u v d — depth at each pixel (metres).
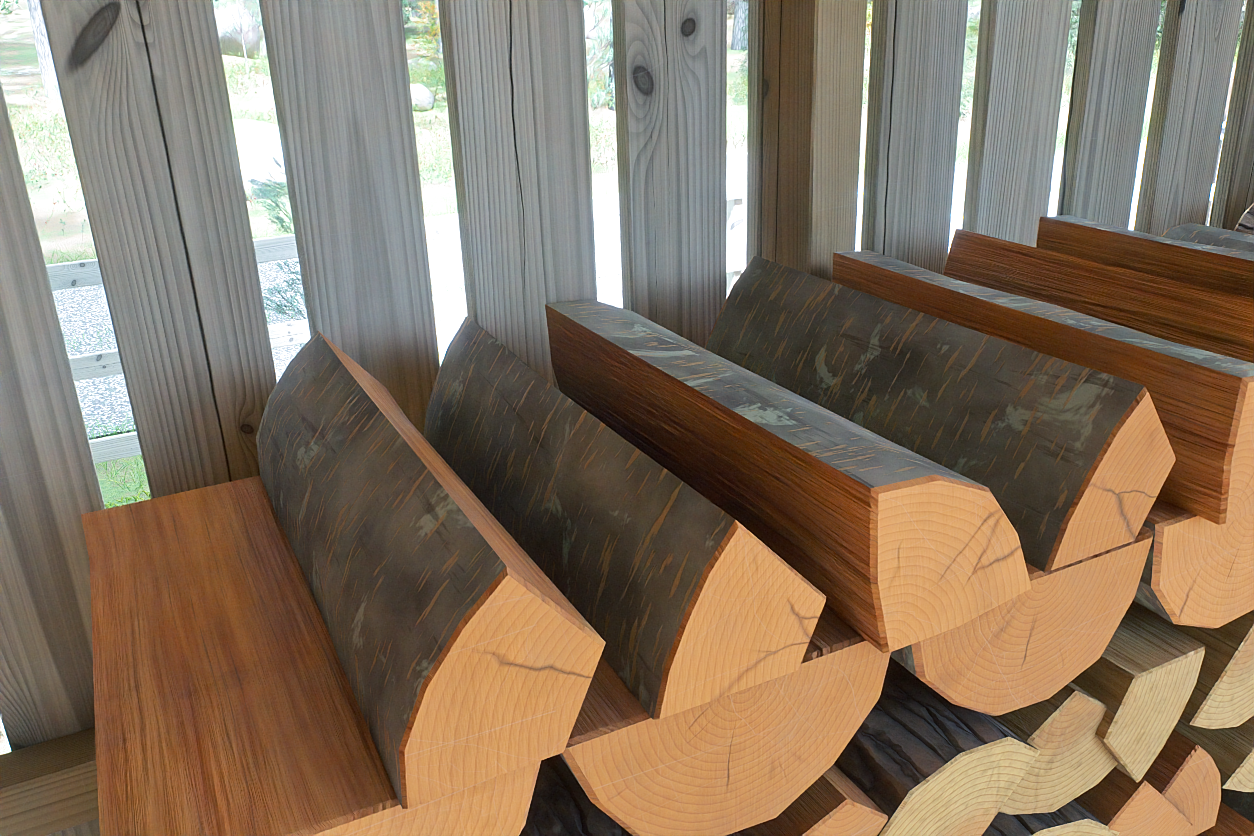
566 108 0.782
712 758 0.448
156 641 0.485
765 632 0.429
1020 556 0.475
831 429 0.484
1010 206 1.017
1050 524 0.513
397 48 0.714
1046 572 0.515
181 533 0.586
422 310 0.782
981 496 0.450
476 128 0.756
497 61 0.748
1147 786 0.619
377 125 0.724
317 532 0.504
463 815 0.397
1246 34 1.109
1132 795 0.618
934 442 0.584
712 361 0.585
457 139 0.755
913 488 0.428
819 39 0.780
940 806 0.528
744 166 4.871
